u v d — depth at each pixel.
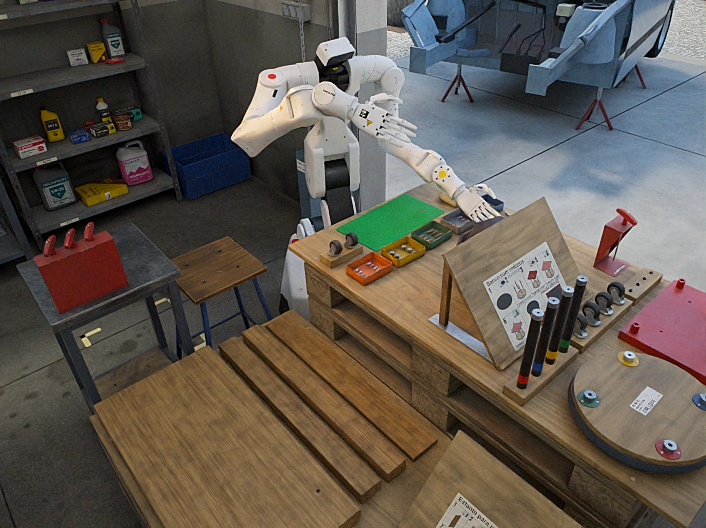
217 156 3.759
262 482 1.436
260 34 3.248
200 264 2.074
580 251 1.869
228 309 2.805
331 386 1.765
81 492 1.967
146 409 1.644
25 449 2.123
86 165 3.590
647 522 1.679
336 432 1.622
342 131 2.119
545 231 1.622
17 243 3.051
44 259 1.489
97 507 1.918
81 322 1.598
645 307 1.578
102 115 3.402
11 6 2.819
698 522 1.817
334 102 1.488
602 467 1.186
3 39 2.985
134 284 1.671
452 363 1.461
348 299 1.907
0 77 3.054
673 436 1.171
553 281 1.595
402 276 1.776
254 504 1.385
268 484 1.431
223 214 3.607
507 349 1.455
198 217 3.583
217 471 1.465
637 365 1.345
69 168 3.526
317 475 1.450
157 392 1.699
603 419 1.214
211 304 2.842
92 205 3.464
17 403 2.317
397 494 1.457
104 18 3.280
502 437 1.423
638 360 1.356
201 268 2.052
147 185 3.675
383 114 1.505
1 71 3.045
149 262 1.767
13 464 2.067
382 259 1.813
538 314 1.202
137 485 1.493
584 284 1.300
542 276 1.576
